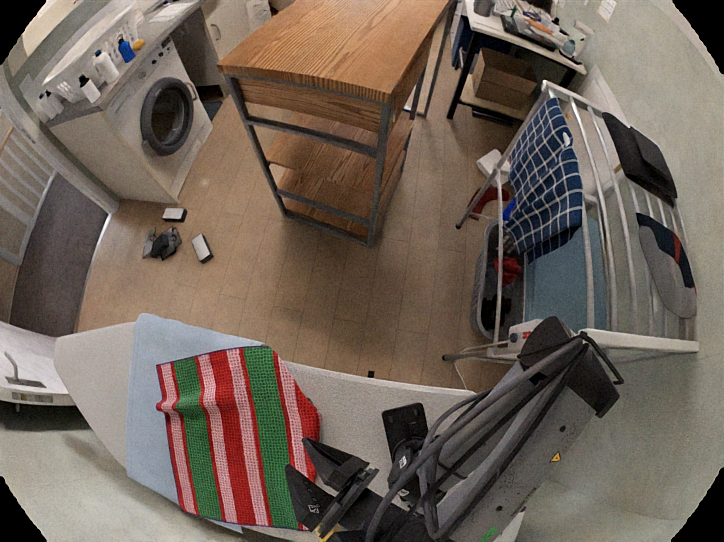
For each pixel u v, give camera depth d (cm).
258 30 68.9
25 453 22.5
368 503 28.0
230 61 63.7
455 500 21.3
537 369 20.0
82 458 43.0
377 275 149.3
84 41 67.2
